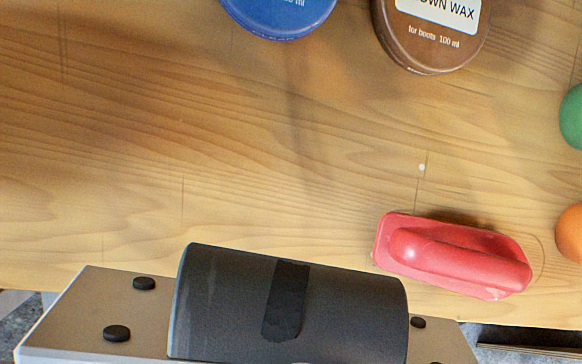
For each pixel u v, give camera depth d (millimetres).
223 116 394
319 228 448
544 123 498
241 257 145
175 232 406
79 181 372
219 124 395
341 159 437
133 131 375
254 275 141
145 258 404
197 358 133
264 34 372
